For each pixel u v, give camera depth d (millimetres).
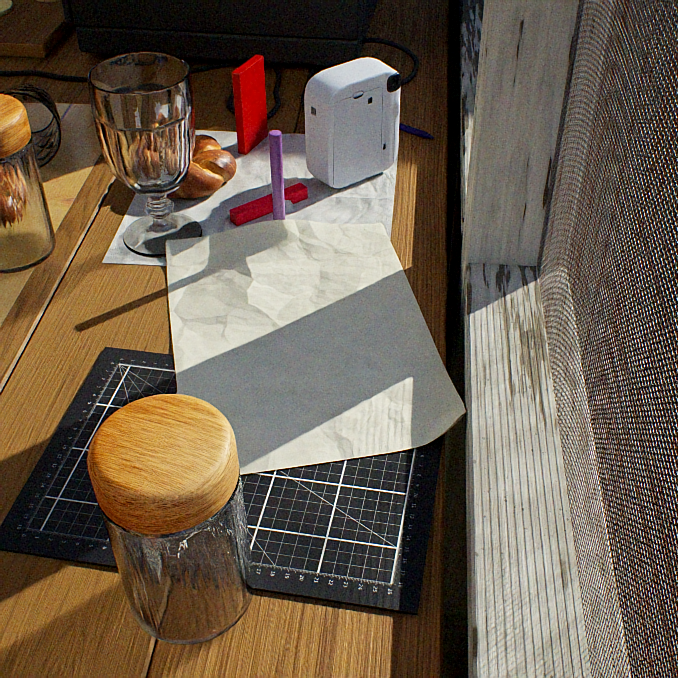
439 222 989
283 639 611
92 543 667
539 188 814
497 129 783
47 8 1400
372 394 782
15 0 1426
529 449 686
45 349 834
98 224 988
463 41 1255
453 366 999
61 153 1103
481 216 837
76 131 1145
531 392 733
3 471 724
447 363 1887
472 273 853
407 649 605
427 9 1446
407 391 785
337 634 614
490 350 771
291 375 800
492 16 725
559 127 773
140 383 795
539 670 551
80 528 678
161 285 906
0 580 647
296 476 715
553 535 627
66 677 591
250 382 794
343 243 954
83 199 1026
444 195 1030
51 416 769
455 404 763
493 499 651
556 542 622
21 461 731
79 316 870
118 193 1036
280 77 1249
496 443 691
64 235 973
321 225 961
